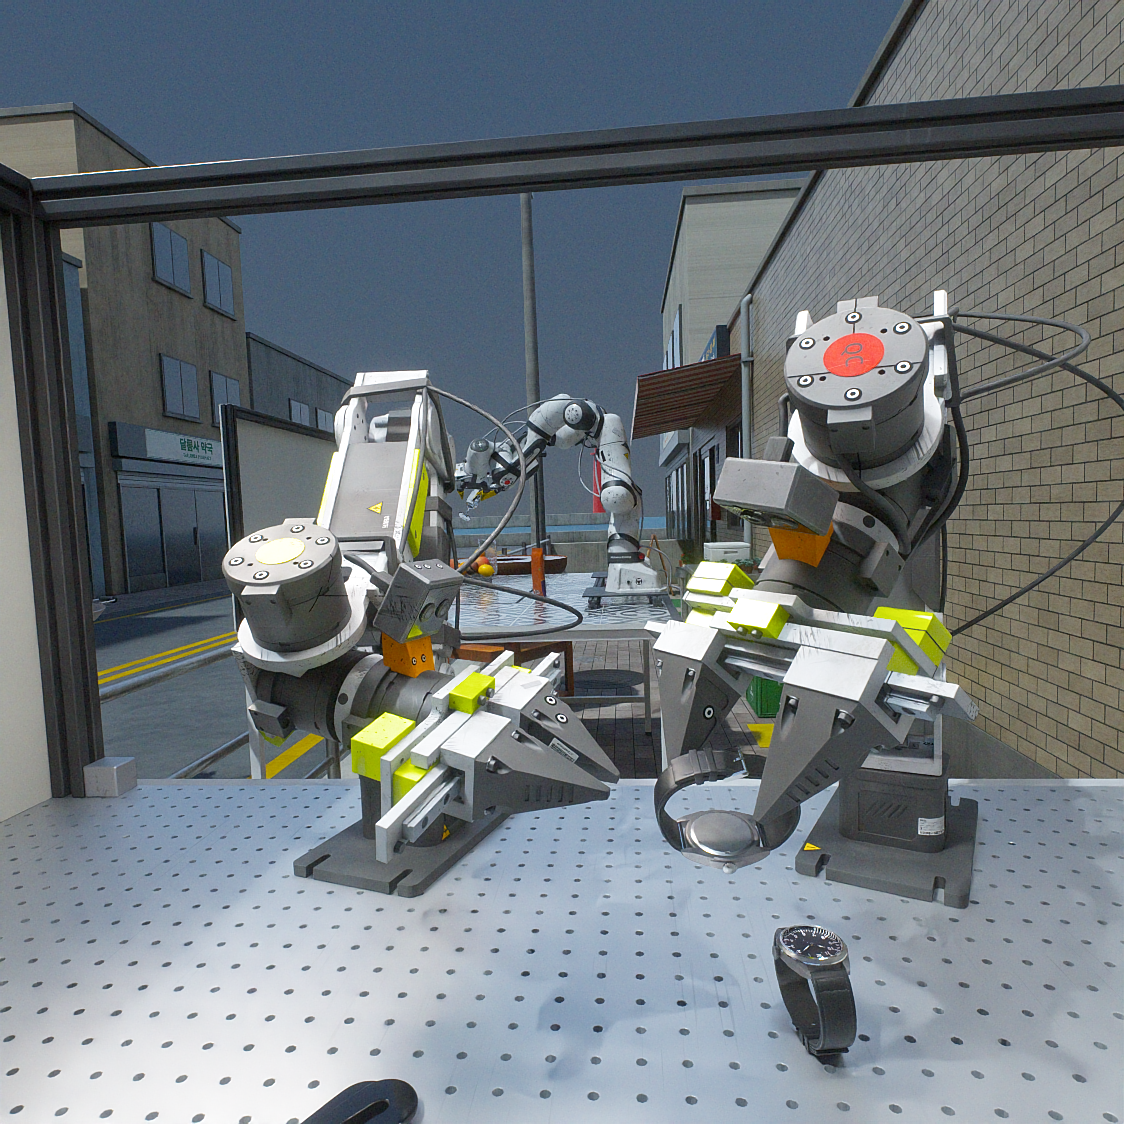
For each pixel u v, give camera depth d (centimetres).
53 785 85.0
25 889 63.4
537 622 219.4
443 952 52.0
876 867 59.9
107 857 69.1
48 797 84.7
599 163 73.7
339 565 41.1
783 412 36.1
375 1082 39.1
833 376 33.4
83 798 84.6
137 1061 42.4
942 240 265.4
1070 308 191.8
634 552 261.9
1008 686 228.3
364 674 43.3
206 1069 41.5
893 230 311.7
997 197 226.6
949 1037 42.0
